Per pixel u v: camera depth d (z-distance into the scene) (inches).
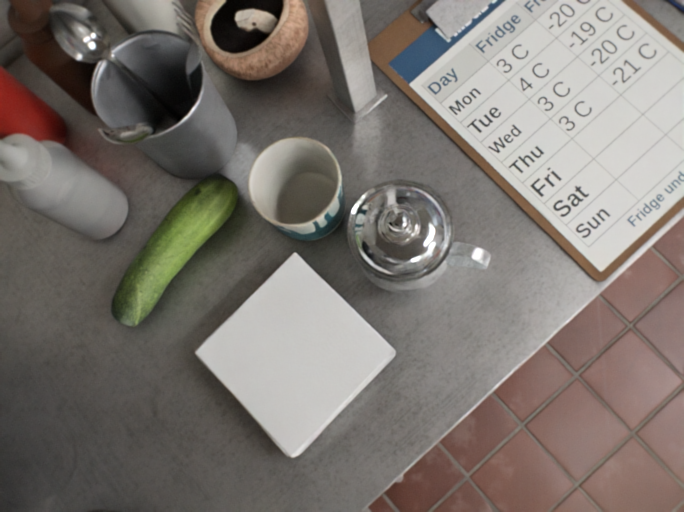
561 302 25.29
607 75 26.94
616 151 26.21
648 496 55.88
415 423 24.90
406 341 25.61
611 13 27.51
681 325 58.61
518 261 25.81
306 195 26.83
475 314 25.55
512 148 26.70
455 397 24.95
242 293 26.74
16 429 26.52
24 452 26.28
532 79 27.25
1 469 26.24
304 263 24.92
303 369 24.05
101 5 30.46
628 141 26.24
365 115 27.85
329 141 27.77
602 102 26.71
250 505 24.90
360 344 24.02
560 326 25.10
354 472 24.76
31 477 26.04
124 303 25.65
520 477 57.29
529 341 25.11
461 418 24.77
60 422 26.39
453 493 57.59
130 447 25.87
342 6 21.15
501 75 27.44
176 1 27.91
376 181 27.16
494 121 27.03
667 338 58.50
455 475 57.92
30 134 26.99
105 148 28.84
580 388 58.35
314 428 23.55
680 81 26.55
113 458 25.85
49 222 28.35
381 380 25.39
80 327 27.17
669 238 60.35
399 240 22.59
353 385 23.73
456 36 28.05
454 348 25.35
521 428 58.21
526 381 58.97
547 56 27.40
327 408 23.65
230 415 25.72
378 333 25.79
